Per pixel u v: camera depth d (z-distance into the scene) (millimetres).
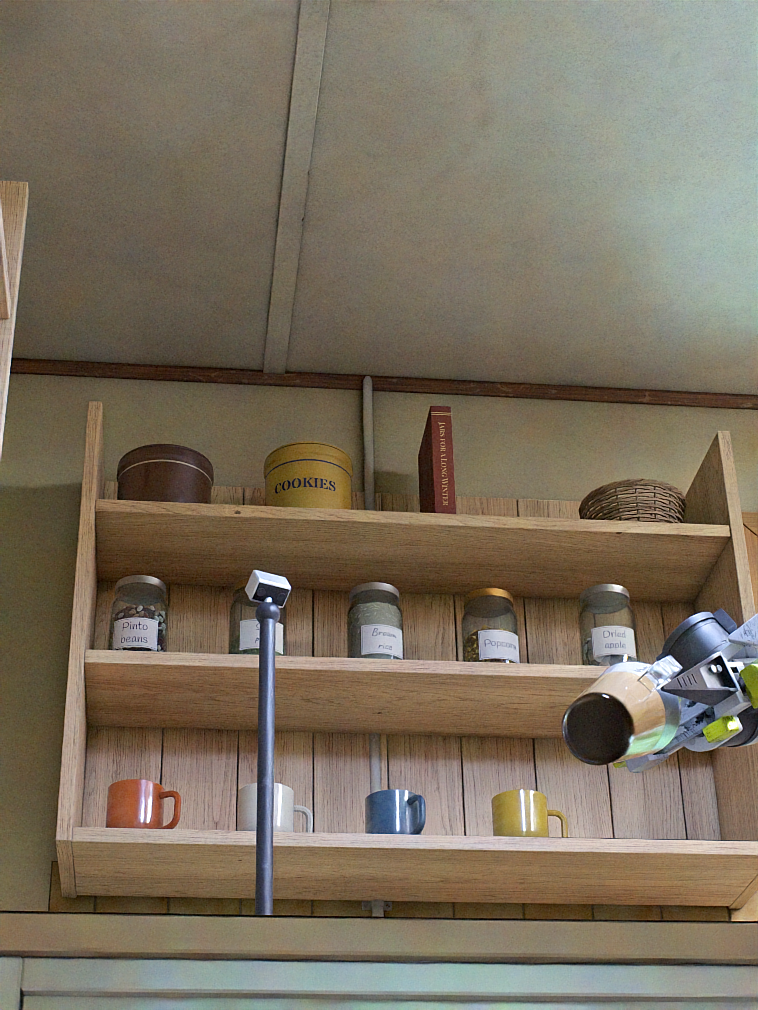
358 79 2613
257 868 1859
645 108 2677
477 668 2723
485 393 3283
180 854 2564
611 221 2901
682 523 2901
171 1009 933
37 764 2824
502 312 3104
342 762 2871
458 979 947
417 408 3257
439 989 943
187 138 2712
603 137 2730
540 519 2873
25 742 2840
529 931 954
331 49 2560
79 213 2855
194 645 2946
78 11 2487
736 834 2805
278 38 2540
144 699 2769
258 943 935
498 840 2585
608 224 2907
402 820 2649
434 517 2852
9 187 2094
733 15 2519
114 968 930
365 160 2763
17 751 2831
